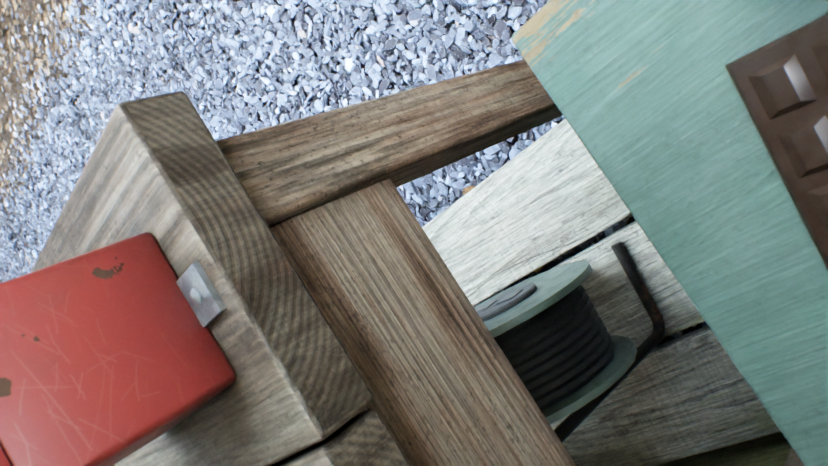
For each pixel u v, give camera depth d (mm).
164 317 292
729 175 340
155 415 271
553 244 883
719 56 326
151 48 1666
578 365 702
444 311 396
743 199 339
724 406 807
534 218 888
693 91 338
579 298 733
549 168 852
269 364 283
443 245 997
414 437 341
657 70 345
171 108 309
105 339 273
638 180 369
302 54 1388
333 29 1290
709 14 323
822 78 299
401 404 346
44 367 255
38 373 253
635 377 868
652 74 348
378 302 369
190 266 292
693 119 342
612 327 867
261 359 285
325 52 1317
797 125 311
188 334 295
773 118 316
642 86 352
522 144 1114
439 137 457
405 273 392
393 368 354
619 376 696
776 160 321
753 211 338
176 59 1615
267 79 1442
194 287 295
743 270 350
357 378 301
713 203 349
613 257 836
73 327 268
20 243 2551
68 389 256
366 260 378
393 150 422
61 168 2165
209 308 293
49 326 263
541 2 1022
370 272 376
